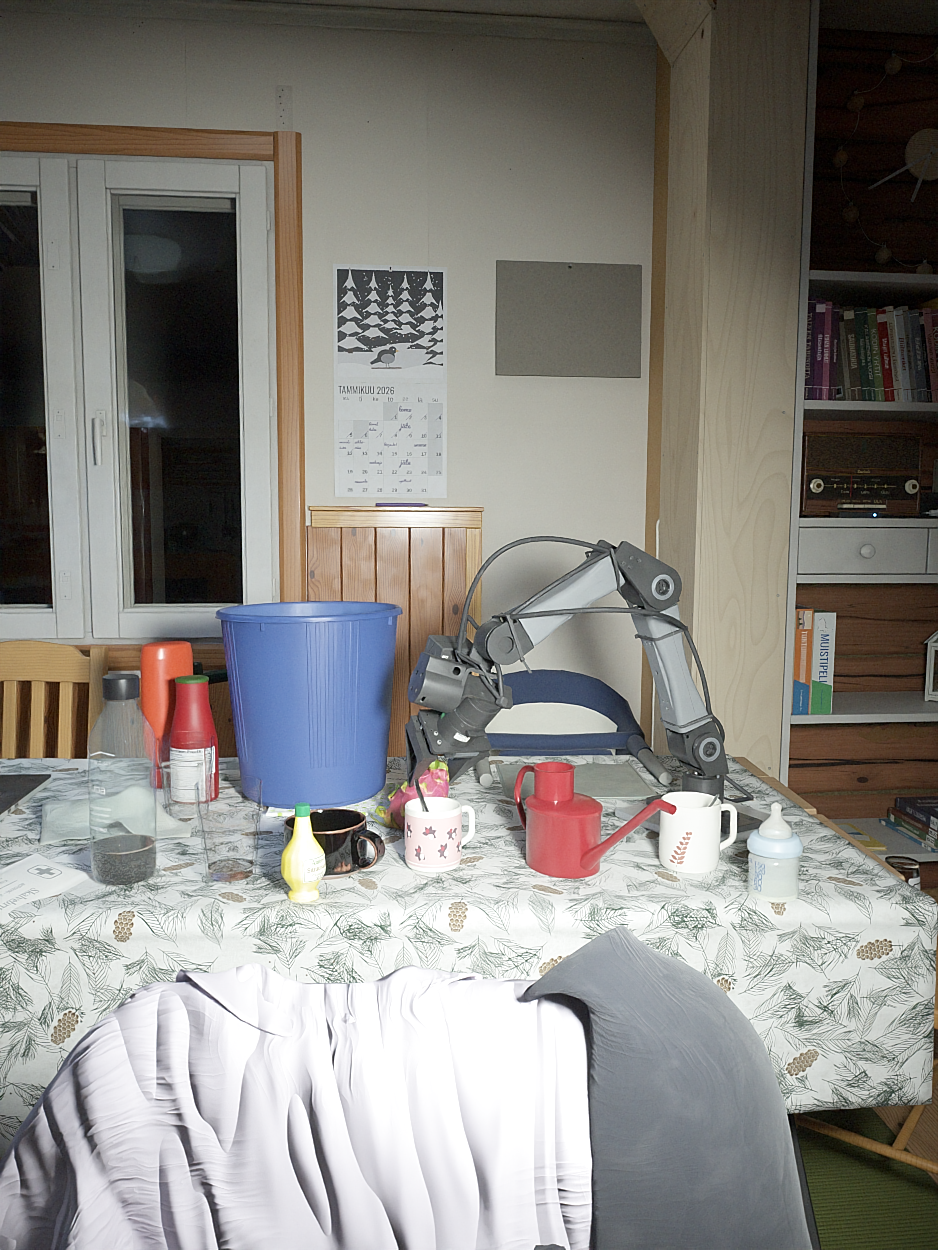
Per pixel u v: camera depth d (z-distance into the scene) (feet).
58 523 8.511
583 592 4.851
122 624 8.659
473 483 8.906
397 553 8.862
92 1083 2.285
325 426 8.720
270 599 8.764
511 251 8.714
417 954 4.137
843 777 9.131
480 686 4.774
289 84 8.375
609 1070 2.178
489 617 9.056
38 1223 2.430
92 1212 2.285
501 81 8.546
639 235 8.810
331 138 8.458
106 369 8.411
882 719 8.025
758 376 7.596
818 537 7.801
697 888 4.400
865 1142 5.682
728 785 6.064
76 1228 2.264
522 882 4.475
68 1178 2.329
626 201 8.766
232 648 5.446
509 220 8.683
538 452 8.934
